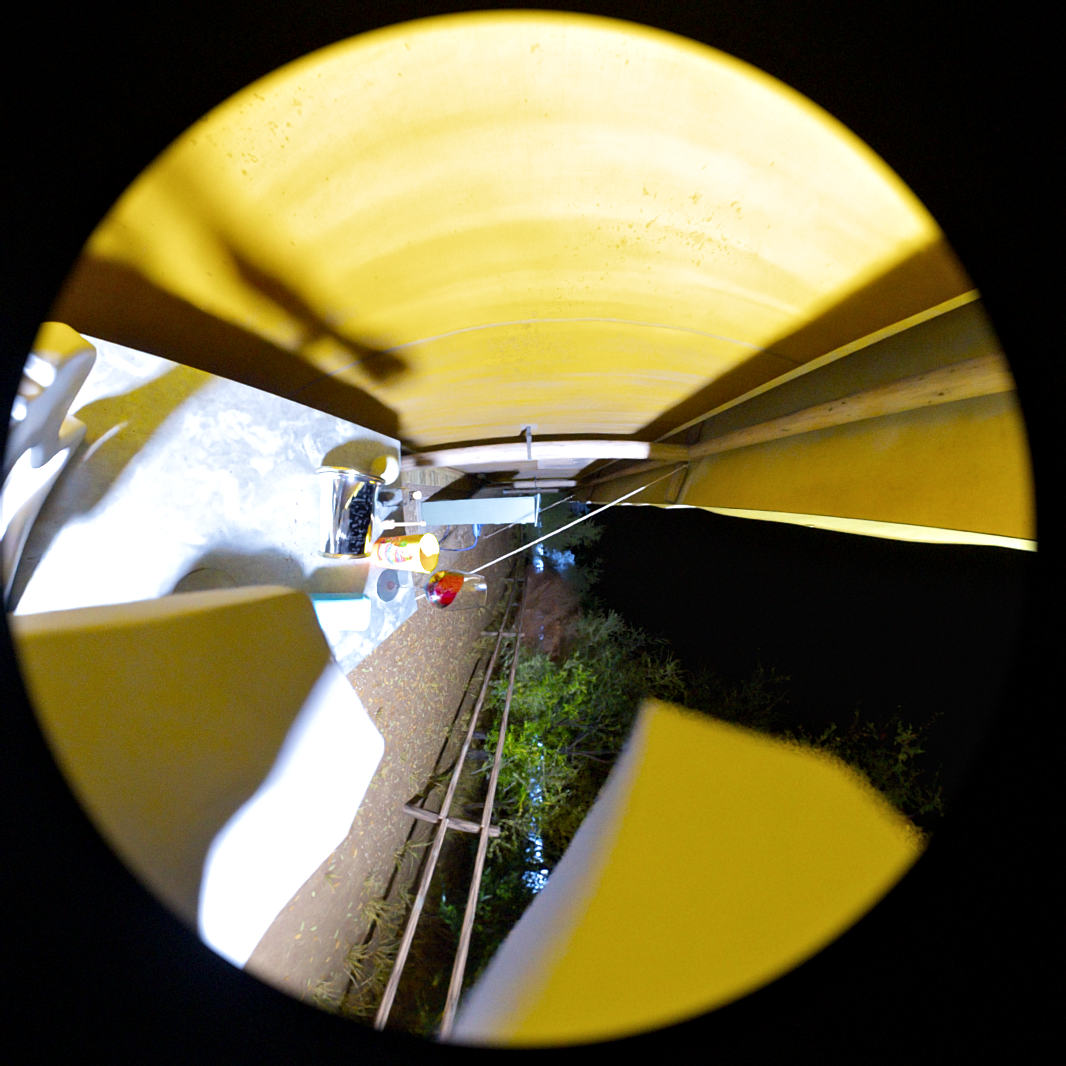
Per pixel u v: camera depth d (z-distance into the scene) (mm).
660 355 470
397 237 164
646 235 163
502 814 2767
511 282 282
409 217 138
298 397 515
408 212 131
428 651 1761
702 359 442
